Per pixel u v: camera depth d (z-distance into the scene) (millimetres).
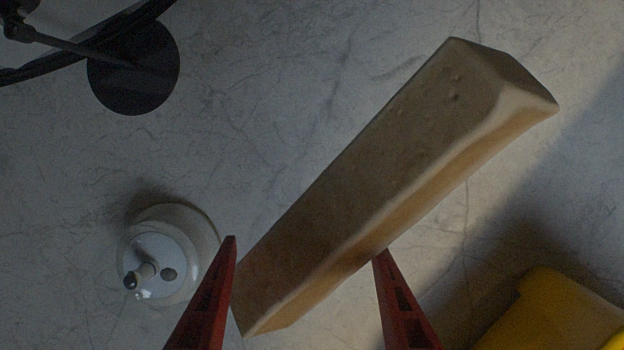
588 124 394
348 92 404
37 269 438
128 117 417
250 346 432
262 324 183
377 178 128
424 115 115
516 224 407
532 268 408
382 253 172
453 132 109
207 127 414
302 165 412
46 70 371
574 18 386
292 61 404
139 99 412
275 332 429
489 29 392
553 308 336
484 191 406
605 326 271
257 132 412
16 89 421
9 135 426
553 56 391
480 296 415
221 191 419
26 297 442
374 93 403
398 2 394
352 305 422
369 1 396
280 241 165
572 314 311
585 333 285
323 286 176
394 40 398
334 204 142
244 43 405
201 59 408
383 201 127
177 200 422
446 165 119
